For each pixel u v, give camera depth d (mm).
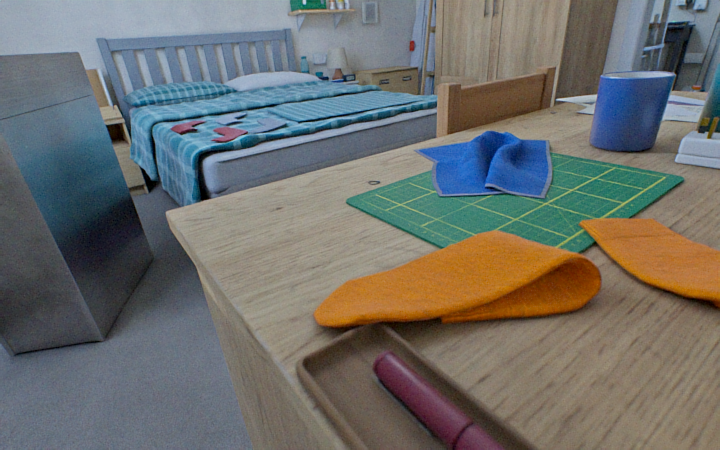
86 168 1388
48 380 1204
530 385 190
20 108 1097
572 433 166
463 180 439
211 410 1066
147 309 1502
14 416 1090
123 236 1590
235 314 269
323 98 2360
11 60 1087
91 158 1430
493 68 2835
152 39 2708
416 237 334
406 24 3995
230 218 397
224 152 1422
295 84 2815
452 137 638
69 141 1308
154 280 1689
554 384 189
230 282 289
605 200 371
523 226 334
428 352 213
